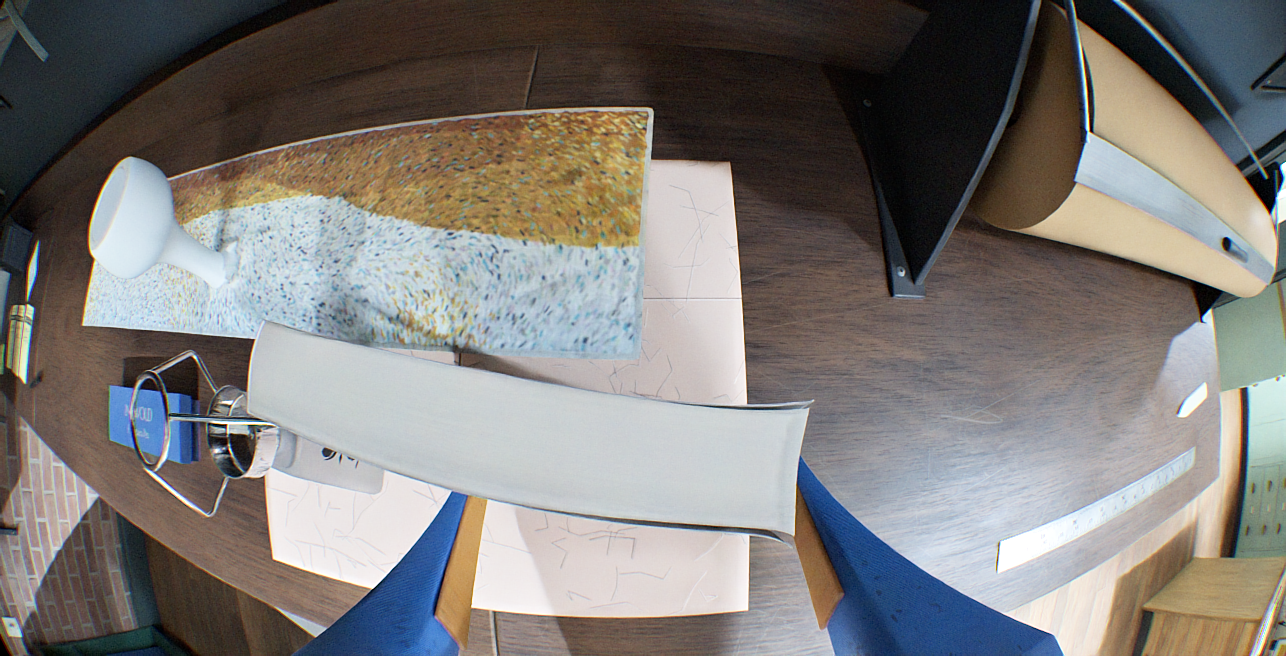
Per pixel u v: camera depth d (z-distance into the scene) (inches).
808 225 12.26
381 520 9.92
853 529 3.43
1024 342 11.98
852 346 11.60
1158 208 6.02
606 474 3.54
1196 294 13.68
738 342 11.45
